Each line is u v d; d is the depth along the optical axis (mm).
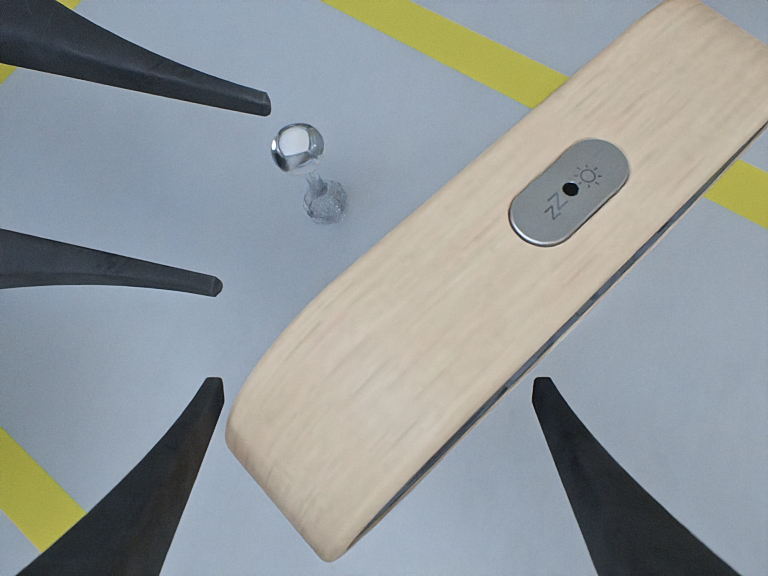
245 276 484
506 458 408
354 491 116
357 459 115
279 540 414
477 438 415
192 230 506
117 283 153
